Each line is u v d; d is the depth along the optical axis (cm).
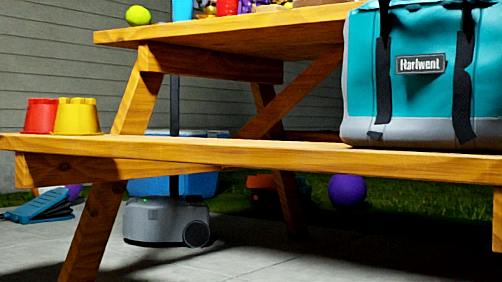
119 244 233.5
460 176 81.6
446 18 85.9
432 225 287.0
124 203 346.5
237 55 205.9
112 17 447.7
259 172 561.7
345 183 323.7
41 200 289.6
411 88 88.9
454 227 282.3
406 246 237.1
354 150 91.0
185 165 187.0
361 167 90.2
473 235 262.8
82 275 161.7
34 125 153.3
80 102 145.1
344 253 223.0
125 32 175.4
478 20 82.8
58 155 149.8
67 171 152.1
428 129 86.4
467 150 84.3
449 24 85.4
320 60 177.2
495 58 80.2
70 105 145.9
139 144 118.3
